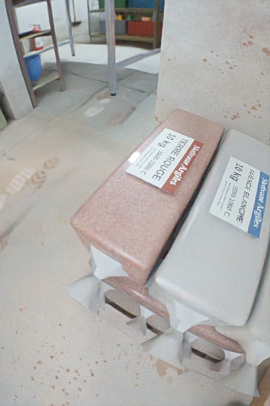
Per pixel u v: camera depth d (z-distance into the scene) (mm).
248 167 282
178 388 395
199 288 188
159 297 244
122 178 267
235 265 201
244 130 431
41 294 535
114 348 461
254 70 308
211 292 185
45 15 2117
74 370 418
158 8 1611
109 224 228
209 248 213
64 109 1116
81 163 839
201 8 257
